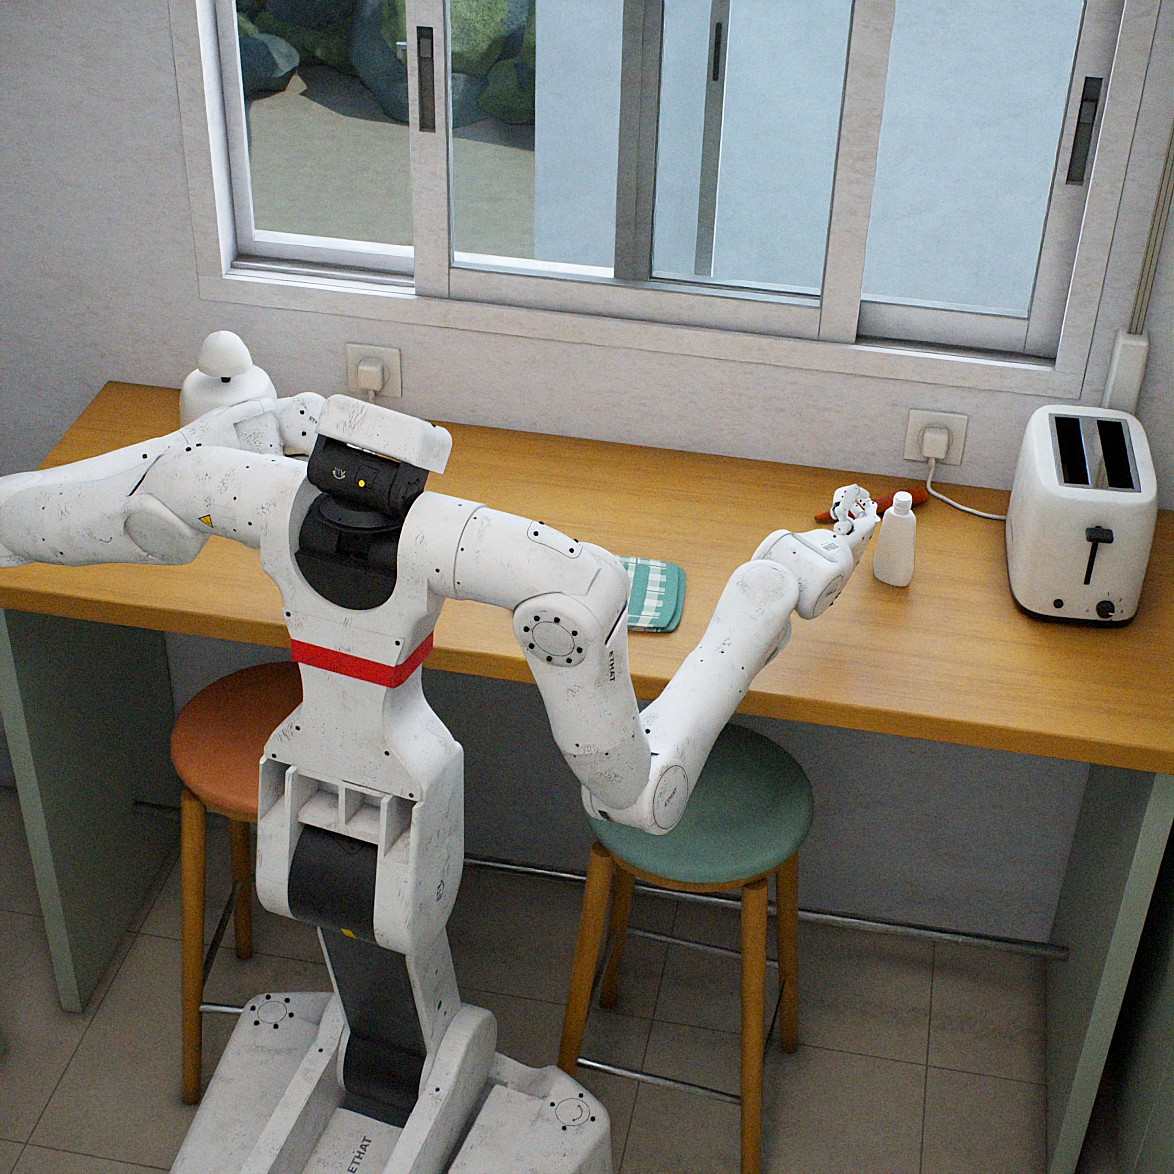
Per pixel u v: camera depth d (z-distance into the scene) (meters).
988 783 3.085
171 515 2.006
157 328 2.896
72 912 3.013
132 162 2.739
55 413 3.028
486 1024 2.477
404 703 2.058
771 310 2.686
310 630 1.999
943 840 3.174
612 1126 2.950
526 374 2.812
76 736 2.935
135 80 2.662
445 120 2.619
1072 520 2.401
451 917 3.305
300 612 1.993
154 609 2.489
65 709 2.880
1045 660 2.432
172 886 3.352
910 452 2.747
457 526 1.897
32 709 2.763
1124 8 2.336
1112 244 2.516
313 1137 2.445
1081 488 2.413
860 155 2.527
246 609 2.487
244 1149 2.447
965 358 2.659
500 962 3.222
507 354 2.799
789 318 2.688
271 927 3.277
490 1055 2.529
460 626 2.466
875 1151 2.922
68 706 2.890
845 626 2.483
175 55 2.623
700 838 2.527
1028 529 2.459
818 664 2.416
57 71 2.679
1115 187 2.466
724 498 2.725
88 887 3.065
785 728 3.103
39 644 2.757
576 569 1.884
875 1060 3.066
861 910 3.304
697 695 2.124
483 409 2.863
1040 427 2.533
